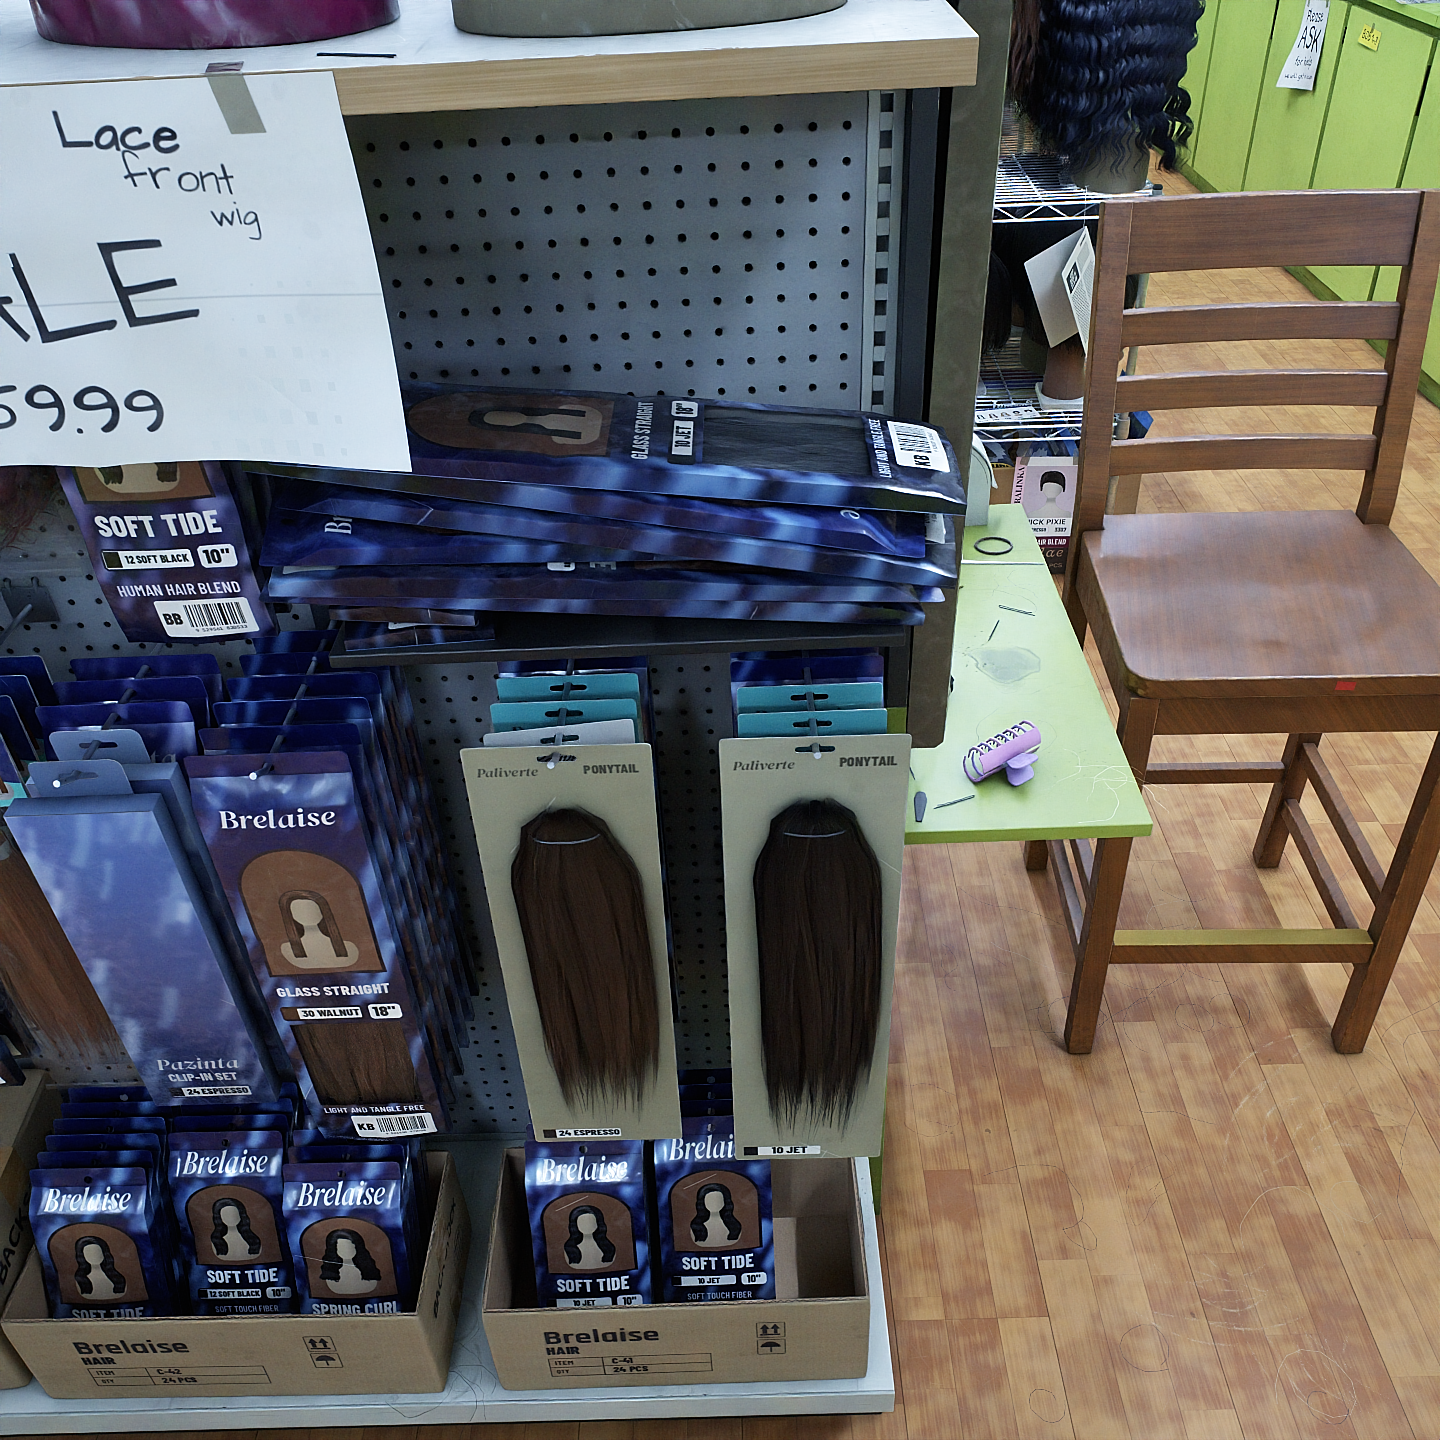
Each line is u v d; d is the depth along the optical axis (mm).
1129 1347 1596
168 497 955
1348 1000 1888
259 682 1125
